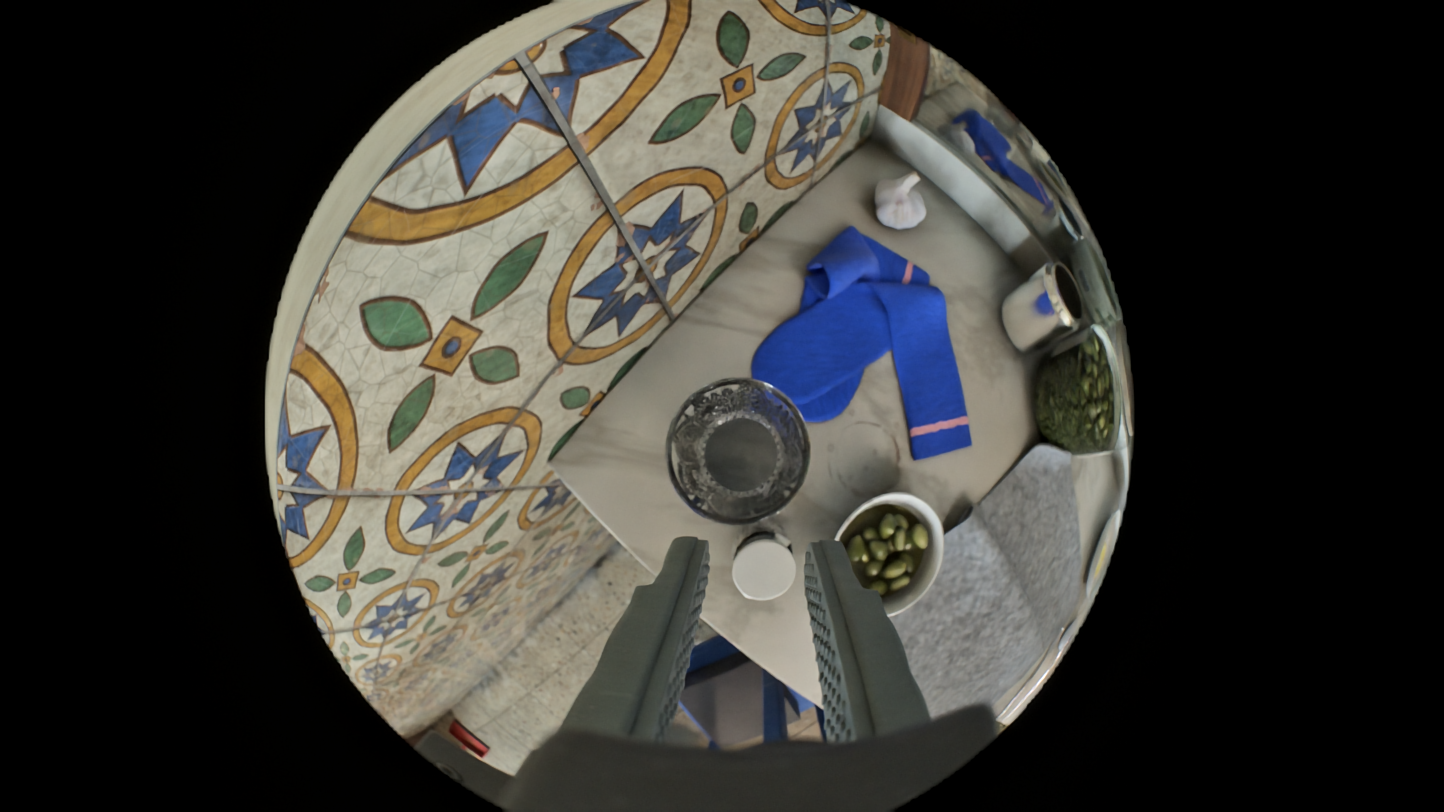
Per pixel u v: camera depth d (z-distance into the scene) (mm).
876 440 331
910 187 295
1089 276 195
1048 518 289
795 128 246
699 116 172
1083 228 147
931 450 319
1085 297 229
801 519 332
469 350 179
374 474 161
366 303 102
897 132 318
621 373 362
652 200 208
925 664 295
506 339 199
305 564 105
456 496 260
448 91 61
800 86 197
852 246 326
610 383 358
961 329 330
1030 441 308
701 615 333
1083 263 195
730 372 352
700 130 183
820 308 341
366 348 115
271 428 60
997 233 316
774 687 582
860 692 54
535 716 1212
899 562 285
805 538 330
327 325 86
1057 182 143
